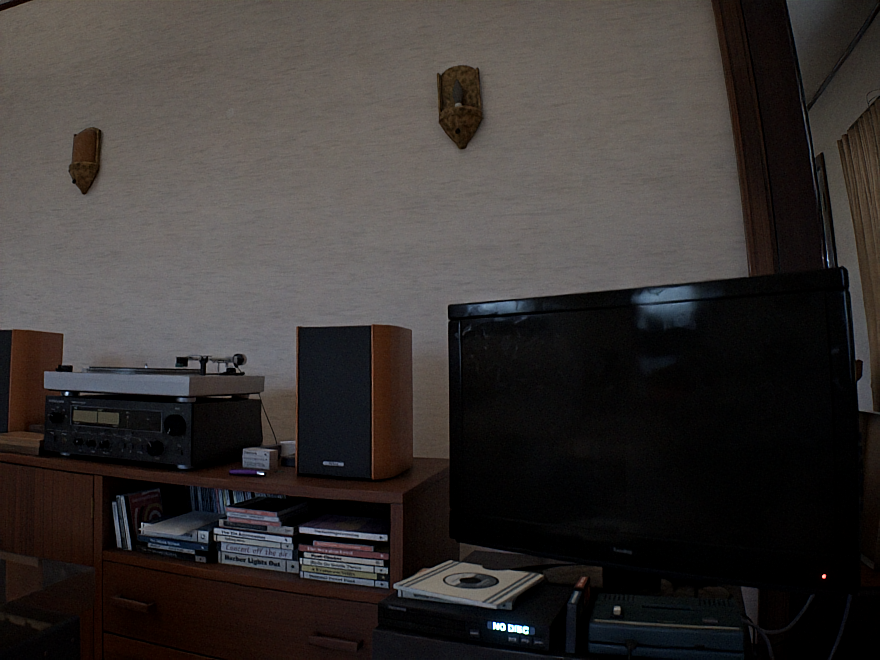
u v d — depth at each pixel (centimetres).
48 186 271.3
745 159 171.2
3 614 105.2
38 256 267.5
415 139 212.4
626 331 118.2
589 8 196.6
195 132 246.1
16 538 160.4
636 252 181.1
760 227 167.2
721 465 102.6
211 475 144.8
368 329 143.6
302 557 134.4
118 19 271.3
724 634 79.8
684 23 184.5
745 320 103.1
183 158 246.3
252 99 238.7
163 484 173.6
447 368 197.1
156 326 239.3
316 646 126.7
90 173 259.1
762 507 96.8
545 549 123.0
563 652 89.7
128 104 261.2
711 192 175.3
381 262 210.4
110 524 153.5
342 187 219.6
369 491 128.0
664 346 112.7
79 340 252.3
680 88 182.6
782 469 95.5
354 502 179.9
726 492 101.3
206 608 137.2
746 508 98.5
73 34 280.5
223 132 241.2
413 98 214.8
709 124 178.0
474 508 136.2
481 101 205.8
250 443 173.7
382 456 139.9
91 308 252.3
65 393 167.8
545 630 90.5
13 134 285.1
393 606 102.8
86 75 273.1
